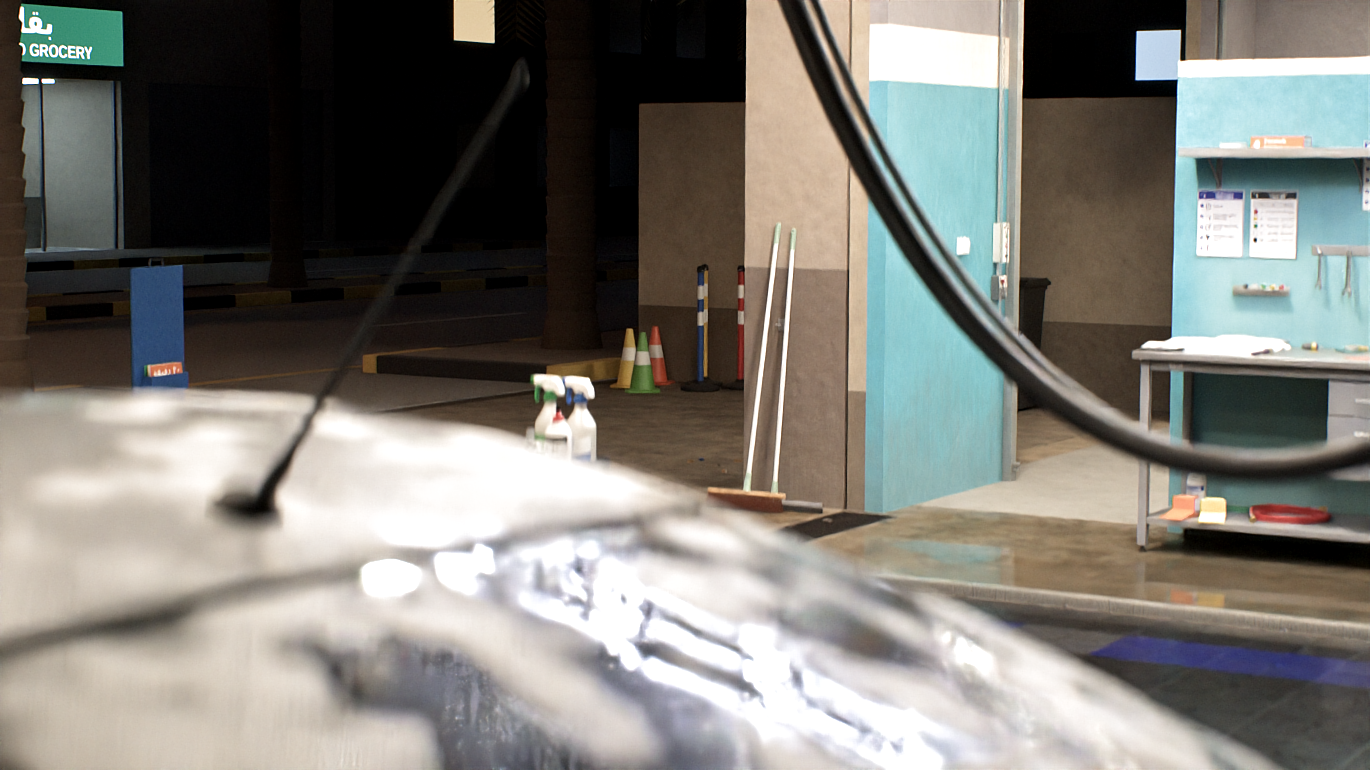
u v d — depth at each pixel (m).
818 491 11.900
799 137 11.802
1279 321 10.784
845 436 11.813
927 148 11.931
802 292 11.861
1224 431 10.962
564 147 19.936
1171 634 8.610
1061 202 16.959
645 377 17.895
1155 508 11.909
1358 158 10.537
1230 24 15.689
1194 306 10.992
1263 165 10.768
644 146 18.797
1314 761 6.781
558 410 6.385
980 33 12.392
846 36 11.619
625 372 18.293
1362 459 3.124
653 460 13.778
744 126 18.298
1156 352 10.414
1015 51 12.688
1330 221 10.625
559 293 20.060
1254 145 10.605
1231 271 10.886
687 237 18.650
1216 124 10.870
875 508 11.736
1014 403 12.887
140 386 13.538
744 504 11.743
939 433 12.224
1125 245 16.728
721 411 16.533
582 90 19.907
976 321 3.528
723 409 16.675
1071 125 16.873
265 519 1.793
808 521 11.452
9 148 14.616
